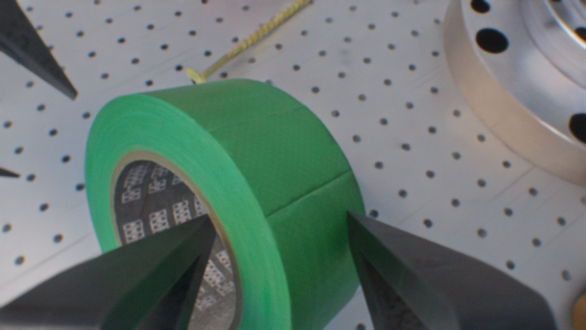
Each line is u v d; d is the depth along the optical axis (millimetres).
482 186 276
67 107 288
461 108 296
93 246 247
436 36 324
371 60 312
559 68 263
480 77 272
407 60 313
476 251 251
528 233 257
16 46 124
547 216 262
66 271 84
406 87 302
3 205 256
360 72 307
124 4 331
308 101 295
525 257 250
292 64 309
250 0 335
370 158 277
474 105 289
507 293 76
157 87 297
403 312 113
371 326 232
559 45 255
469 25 278
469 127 289
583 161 249
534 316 72
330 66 309
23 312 67
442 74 308
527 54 268
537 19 265
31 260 242
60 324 66
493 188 270
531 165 277
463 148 282
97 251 246
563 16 250
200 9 330
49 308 69
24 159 270
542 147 260
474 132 287
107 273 84
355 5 336
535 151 267
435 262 92
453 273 86
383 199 264
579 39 255
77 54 308
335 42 319
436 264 91
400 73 307
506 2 288
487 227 258
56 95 292
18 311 67
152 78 300
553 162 264
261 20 326
